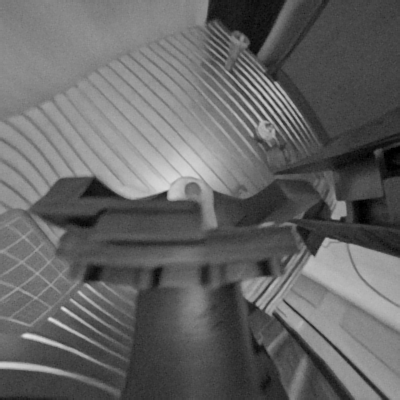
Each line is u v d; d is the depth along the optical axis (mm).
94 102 248
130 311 262
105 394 237
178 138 300
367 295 1399
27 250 203
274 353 956
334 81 1120
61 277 220
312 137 429
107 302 249
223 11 594
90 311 240
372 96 1019
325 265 1858
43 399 466
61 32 249
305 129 419
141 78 276
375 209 74
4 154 198
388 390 1476
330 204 405
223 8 582
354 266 218
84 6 248
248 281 333
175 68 301
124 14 284
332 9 919
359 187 77
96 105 249
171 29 384
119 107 264
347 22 911
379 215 65
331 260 1615
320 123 1618
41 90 282
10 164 206
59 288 217
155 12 318
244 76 355
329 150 78
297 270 343
